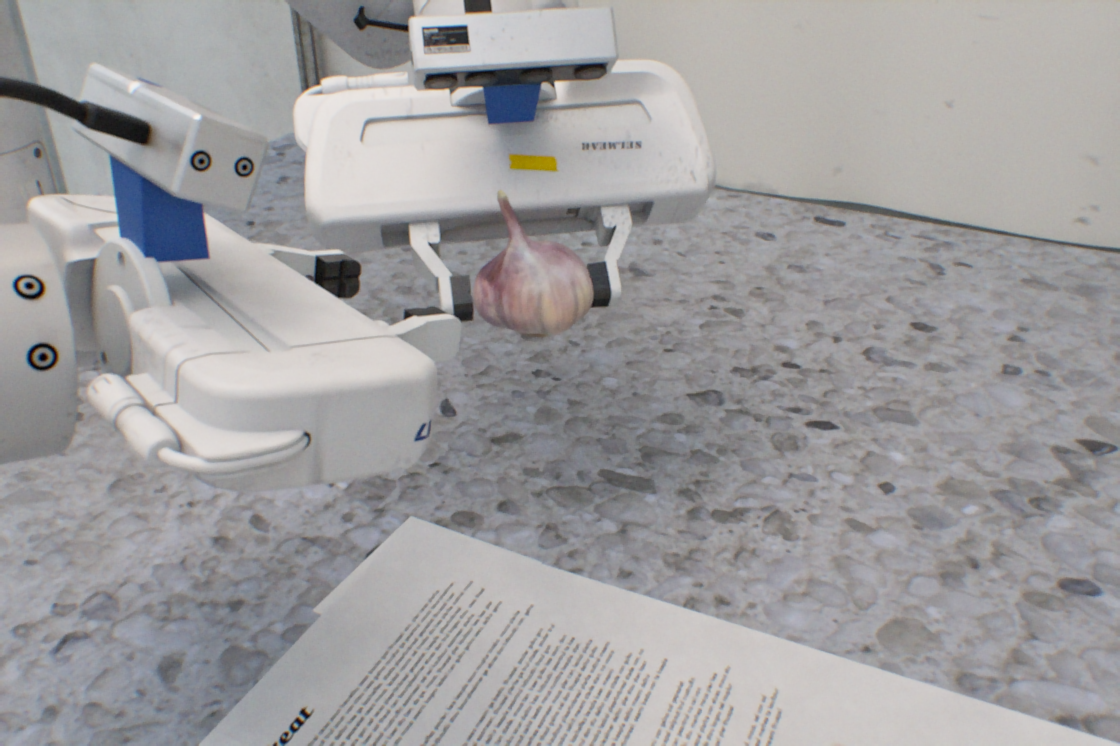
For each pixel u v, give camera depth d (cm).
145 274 31.8
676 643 44.6
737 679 42.8
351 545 50.8
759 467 56.5
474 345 69.5
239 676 43.2
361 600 47.2
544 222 50.1
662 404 62.5
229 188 29.7
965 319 72.3
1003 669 43.2
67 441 30.9
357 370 29.4
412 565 49.4
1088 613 46.1
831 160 92.3
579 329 71.4
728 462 56.9
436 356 37.9
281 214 92.0
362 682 42.8
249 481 28.4
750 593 47.5
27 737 40.5
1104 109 79.1
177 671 43.5
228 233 40.1
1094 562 49.2
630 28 95.0
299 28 110.9
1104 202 82.2
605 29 43.4
